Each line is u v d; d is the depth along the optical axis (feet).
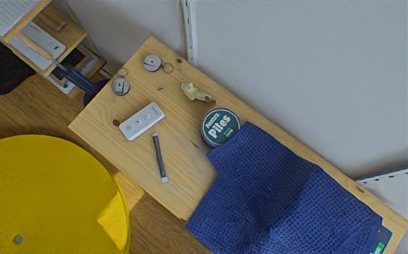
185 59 2.665
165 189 2.284
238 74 2.226
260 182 2.239
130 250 5.303
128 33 3.107
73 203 5.224
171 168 2.322
